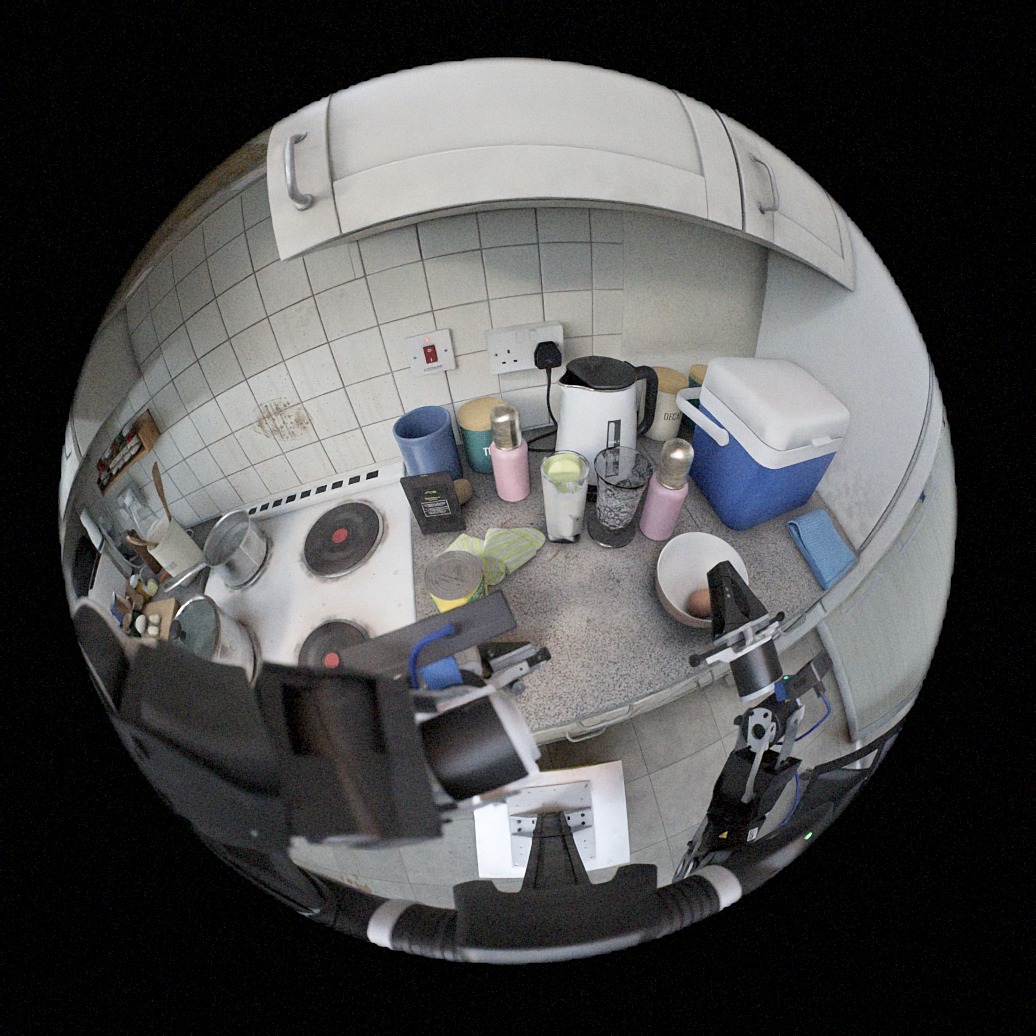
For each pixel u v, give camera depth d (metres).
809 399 0.397
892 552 0.633
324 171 0.141
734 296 0.591
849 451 0.450
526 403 0.742
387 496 0.721
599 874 0.659
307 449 0.691
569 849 0.268
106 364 0.202
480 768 0.141
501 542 0.570
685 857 0.194
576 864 0.206
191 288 0.321
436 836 0.082
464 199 0.203
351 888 0.084
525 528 0.599
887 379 0.269
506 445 0.559
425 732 0.156
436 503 0.561
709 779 0.850
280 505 0.716
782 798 0.636
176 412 0.492
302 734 0.097
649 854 0.681
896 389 0.249
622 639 0.455
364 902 0.073
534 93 0.109
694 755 0.940
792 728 0.198
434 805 0.094
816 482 0.497
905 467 0.274
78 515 0.402
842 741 0.659
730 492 0.519
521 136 0.159
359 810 0.076
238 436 0.606
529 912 0.082
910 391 0.201
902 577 0.556
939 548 0.284
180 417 0.506
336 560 0.610
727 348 0.704
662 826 0.762
